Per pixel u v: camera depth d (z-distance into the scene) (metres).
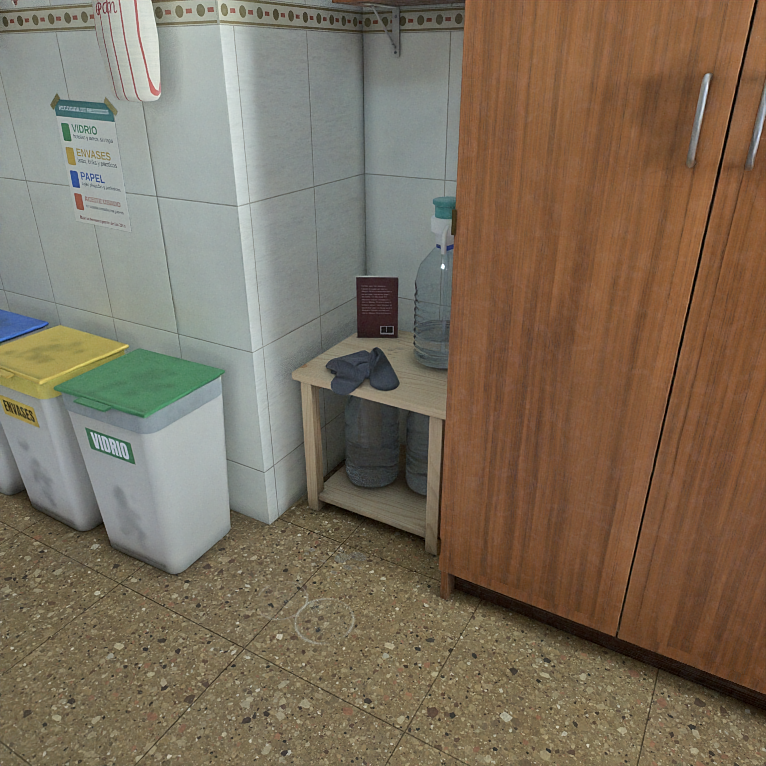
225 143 1.364
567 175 1.009
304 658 1.395
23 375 1.557
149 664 1.383
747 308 0.955
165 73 1.372
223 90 1.314
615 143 0.958
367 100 1.742
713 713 1.272
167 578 1.615
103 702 1.301
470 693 1.315
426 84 1.645
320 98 1.583
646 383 1.075
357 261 1.903
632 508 1.178
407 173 1.766
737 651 1.183
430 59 1.616
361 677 1.351
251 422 1.672
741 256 0.932
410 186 1.777
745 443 1.032
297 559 1.675
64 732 1.243
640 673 1.356
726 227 0.928
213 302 1.569
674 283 0.993
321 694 1.315
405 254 1.868
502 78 1.002
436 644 1.427
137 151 1.501
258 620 1.492
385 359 1.660
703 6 0.843
